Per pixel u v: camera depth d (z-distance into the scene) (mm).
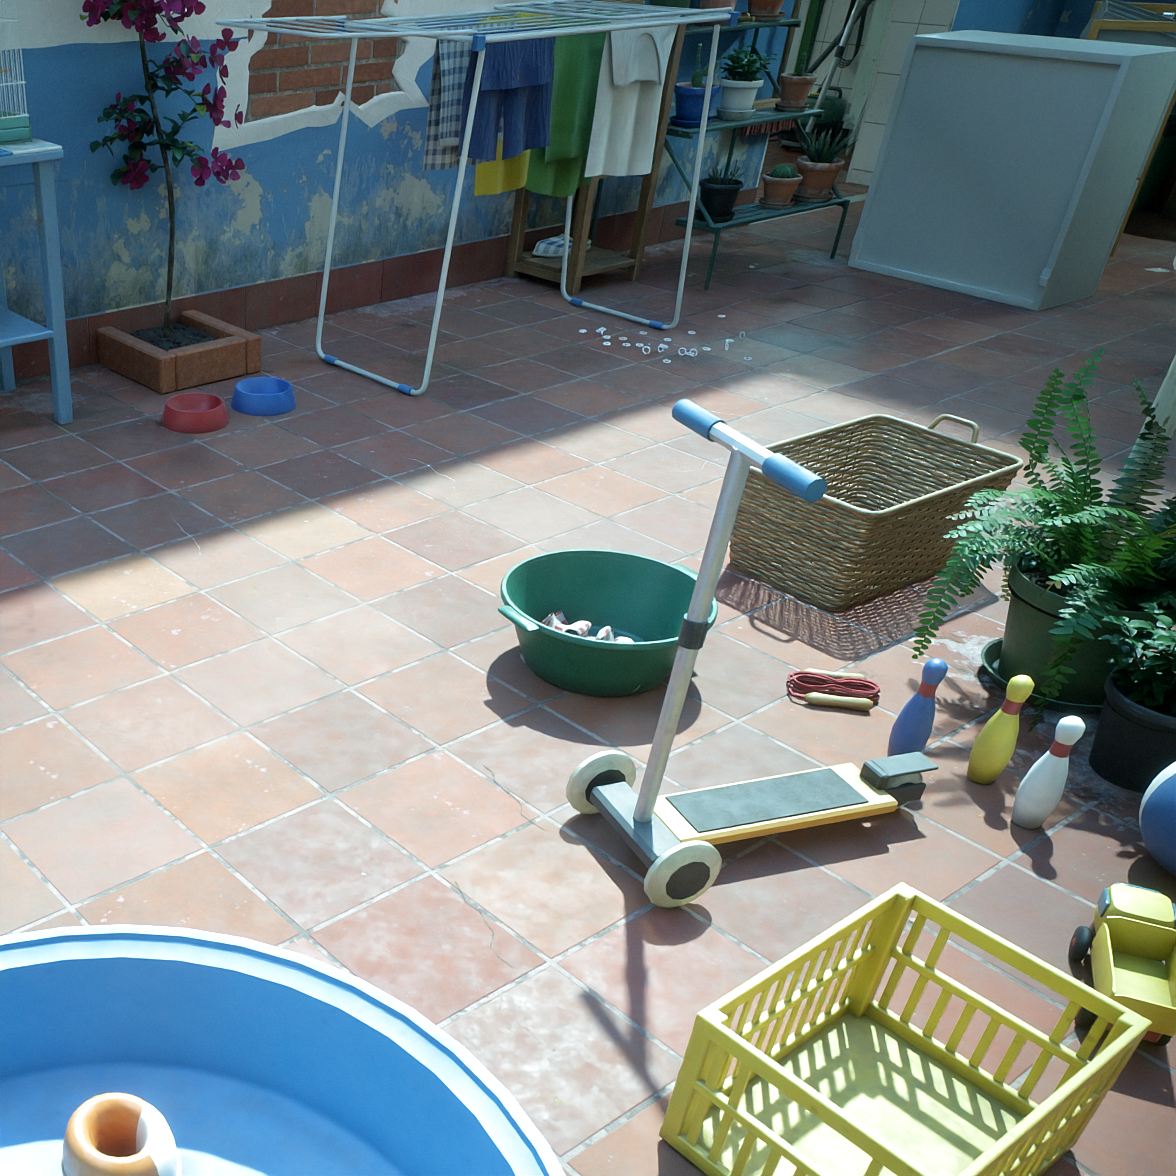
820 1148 1521
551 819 2066
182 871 1964
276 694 2383
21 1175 1501
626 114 3744
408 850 2001
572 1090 1606
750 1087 1597
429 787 2138
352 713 2327
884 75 5871
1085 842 2005
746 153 5234
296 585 2745
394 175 4283
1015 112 4249
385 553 2870
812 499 1482
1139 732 2050
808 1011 1618
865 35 6745
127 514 3056
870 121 5991
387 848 2006
